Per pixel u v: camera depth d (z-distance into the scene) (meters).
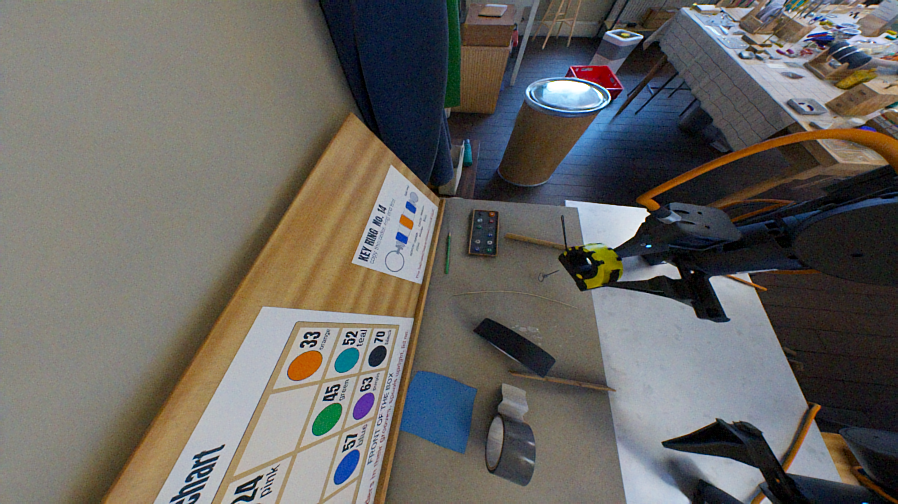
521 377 0.443
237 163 0.252
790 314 1.181
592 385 0.417
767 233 0.183
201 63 0.206
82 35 0.143
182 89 0.195
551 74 2.468
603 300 0.548
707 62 1.214
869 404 0.989
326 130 0.397
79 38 0.142
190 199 0.214
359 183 0.387
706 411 0.438
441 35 0.375
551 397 0.427
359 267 0.369
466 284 0.540
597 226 0.655
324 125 0.389
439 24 0.361
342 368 0.323
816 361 1.074
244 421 0.224
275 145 0.298
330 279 0.321
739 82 1.047
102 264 0.166
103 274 0.168
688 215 0.183
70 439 0.164
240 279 0.278
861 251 0.123
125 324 0.183
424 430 0.405
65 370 0.157
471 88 1.910
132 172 0.174
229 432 0.214
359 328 0.356
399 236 0.466
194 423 0.195
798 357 1.083
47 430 0.154
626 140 1.898
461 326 0.493
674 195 1.593
